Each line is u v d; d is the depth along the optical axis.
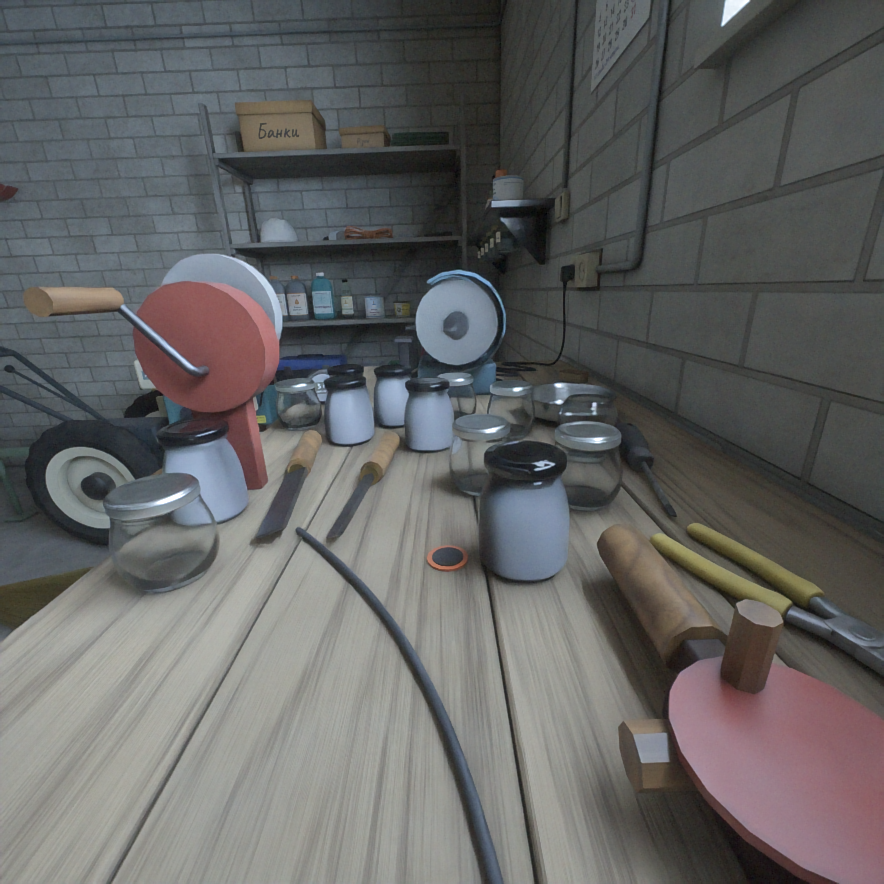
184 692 0.242
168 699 0.238
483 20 2.269
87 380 2.891
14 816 0.186
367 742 0.211
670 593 0.237
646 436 0.617
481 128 2.432
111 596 0.323
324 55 2.312
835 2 0.394
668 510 0.400
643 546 0.280
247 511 0.443
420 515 0.423
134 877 0.165
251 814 0.183
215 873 0.165
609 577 0.323
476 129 2.434
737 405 0.546
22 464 3.091
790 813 0.138
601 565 0.338
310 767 0.201
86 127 2.409
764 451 0.503
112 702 0.237
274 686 0.243
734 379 0.550
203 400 0.446
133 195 2.525
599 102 0.963
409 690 0.238
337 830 0.177
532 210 1.376
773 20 0.462
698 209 0.613
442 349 0.797
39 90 2.349
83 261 2.642
